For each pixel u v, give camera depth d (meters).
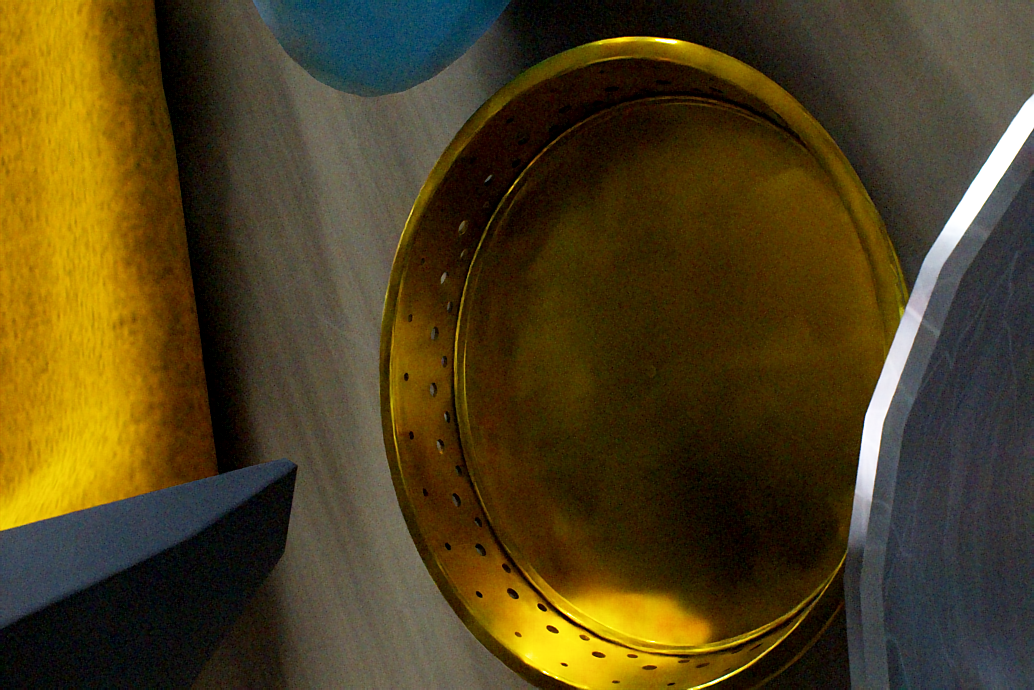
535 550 0.145
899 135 0.119
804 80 0.126
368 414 0.166
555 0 0.147
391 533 0.163
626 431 0.137
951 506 0.061
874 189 0.120
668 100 0.132
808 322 0.123
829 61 0.124
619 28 0.141
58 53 0.194
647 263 0.135
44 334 0.198
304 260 0.176
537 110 0.131
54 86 0.196
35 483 0.197
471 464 0.149
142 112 0.185
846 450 0.120
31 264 0.200
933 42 0.117
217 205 0.189
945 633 0.059
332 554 0.171
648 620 0.134
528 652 0.125
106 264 0.181
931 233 0.117
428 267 0.140
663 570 0.133
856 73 0.122
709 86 0.121
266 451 0.180
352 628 0.168
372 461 0.166
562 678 0.120
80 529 0.068
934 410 0.053
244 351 0.184
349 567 0.168
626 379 0.137
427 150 0.160
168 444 0.174
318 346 0.173
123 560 0.067
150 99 0.187
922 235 0.117
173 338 0.178
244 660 0.182
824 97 0.124
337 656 0.169
